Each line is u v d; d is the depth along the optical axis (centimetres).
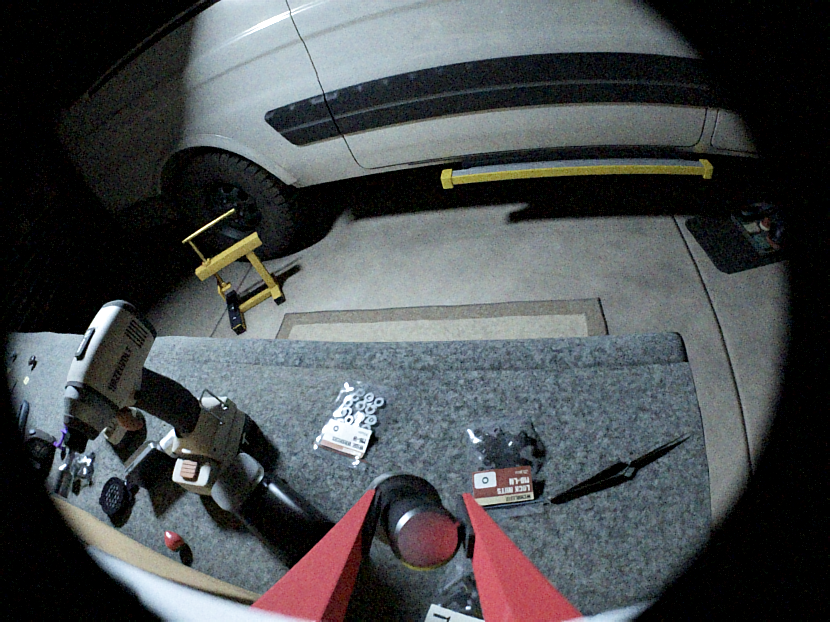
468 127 129.8
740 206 139.2
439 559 8.5
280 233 194.3
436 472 35.0
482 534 7.9
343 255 198.0
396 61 112.7
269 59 118.0
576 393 35.9
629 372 35.3
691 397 30.7
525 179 199.4
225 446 38.9
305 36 108.8
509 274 156.3
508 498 30.6
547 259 155.6
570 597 23.1
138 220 206.1
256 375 50.3
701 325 111.3
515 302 145.0
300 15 102.0
